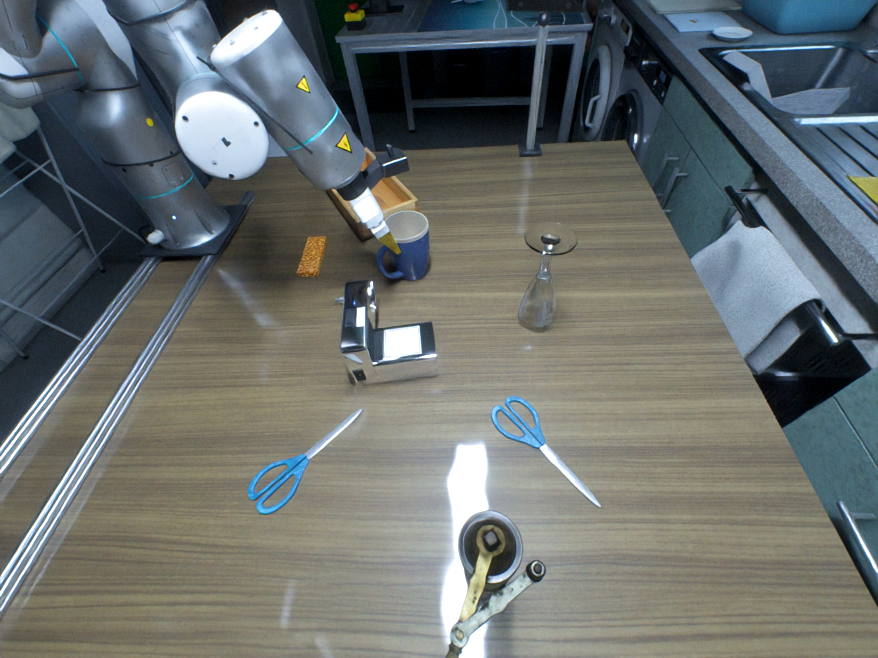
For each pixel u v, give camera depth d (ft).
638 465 1.692
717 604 1.372
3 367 5.646
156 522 1.673
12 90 1.766
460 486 1.685
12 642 1.435
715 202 3.268
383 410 1.941
